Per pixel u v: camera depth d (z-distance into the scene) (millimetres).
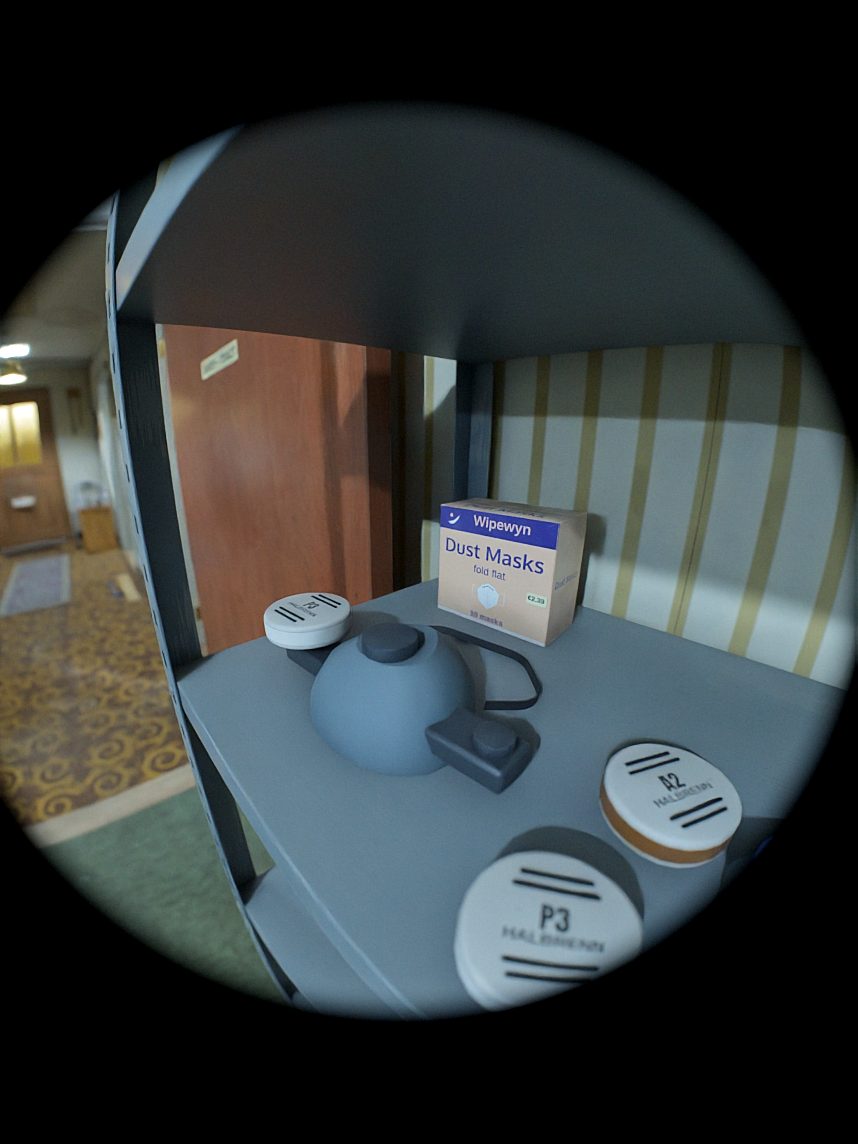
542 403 490
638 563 444
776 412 316
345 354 508
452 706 257
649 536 429
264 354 673
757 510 346
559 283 219
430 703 248
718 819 166
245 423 788
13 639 2601
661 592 431
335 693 267
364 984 355
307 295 246
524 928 131
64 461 5046
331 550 636
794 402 302
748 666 341
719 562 380
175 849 1263
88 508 4580
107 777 1539
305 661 325
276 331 337
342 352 512
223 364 819
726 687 314
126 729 1833
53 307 2459
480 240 169
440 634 308
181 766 1637
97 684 2168
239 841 450
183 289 218
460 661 290
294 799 224
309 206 138
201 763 397
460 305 271
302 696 318
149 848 1253
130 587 3576
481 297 252
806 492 311
